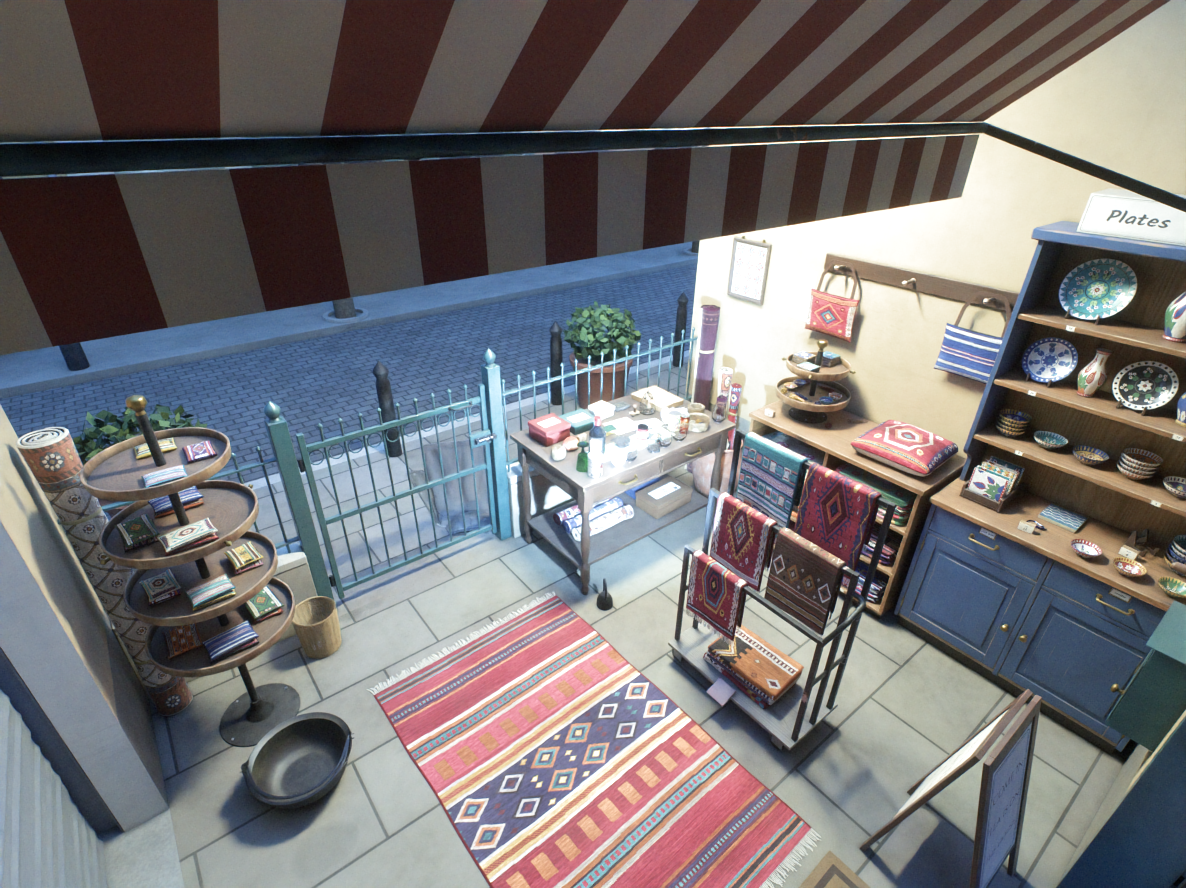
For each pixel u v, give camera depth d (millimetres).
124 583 2491
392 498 3380
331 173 853
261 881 2254
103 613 2653
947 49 1312
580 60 881
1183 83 2207
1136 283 2399
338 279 916
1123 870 2034
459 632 3311
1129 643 2502
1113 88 2354
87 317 752
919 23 1156
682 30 904
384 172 896
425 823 2441
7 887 1530
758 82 1140
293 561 3094
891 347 3351
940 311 3095
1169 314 2292
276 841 2375
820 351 3416
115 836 2383
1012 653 2898
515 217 1055
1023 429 2810
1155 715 1946
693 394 4474
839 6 1000
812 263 3571
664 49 932
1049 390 2648
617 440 3542
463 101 871
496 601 3518
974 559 2906
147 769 2364
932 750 2745
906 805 2274
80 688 2076
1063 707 2788
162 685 2756
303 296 895
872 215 3216
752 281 3931
